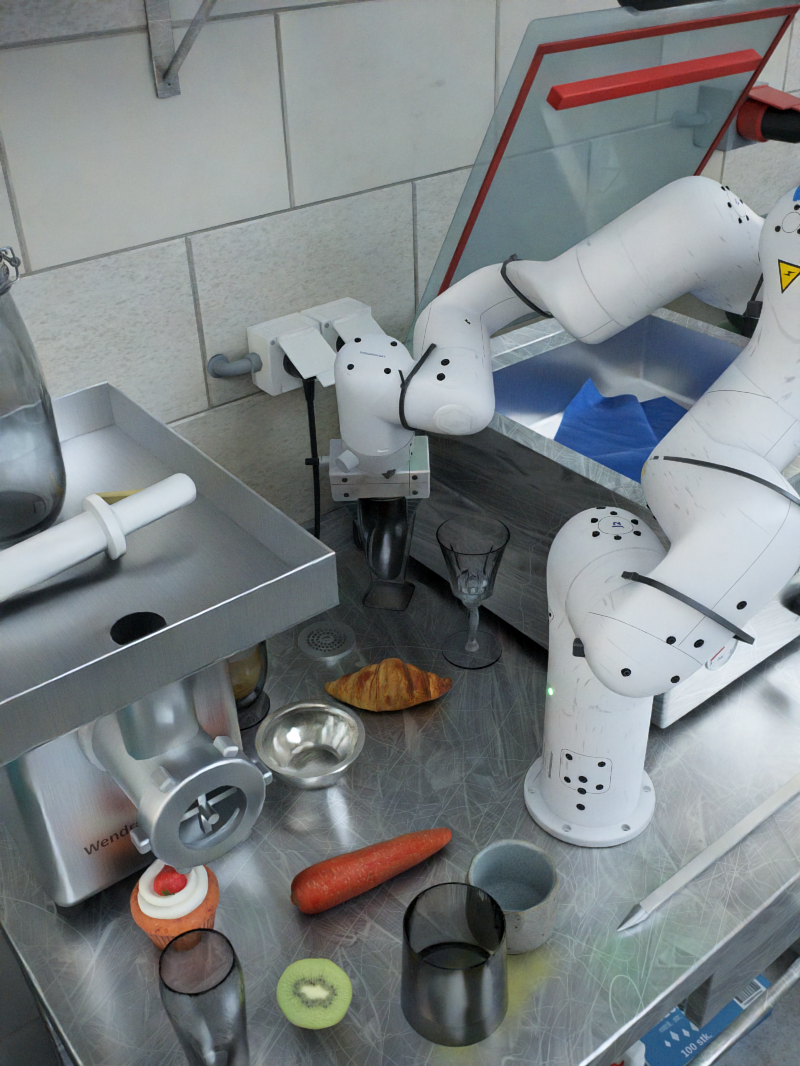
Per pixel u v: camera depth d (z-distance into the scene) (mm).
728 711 1109
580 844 964
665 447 810
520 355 1263
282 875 949
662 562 746
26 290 997
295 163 1121
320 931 898
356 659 1200
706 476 753
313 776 990
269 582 696
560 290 887
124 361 1094
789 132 1407
